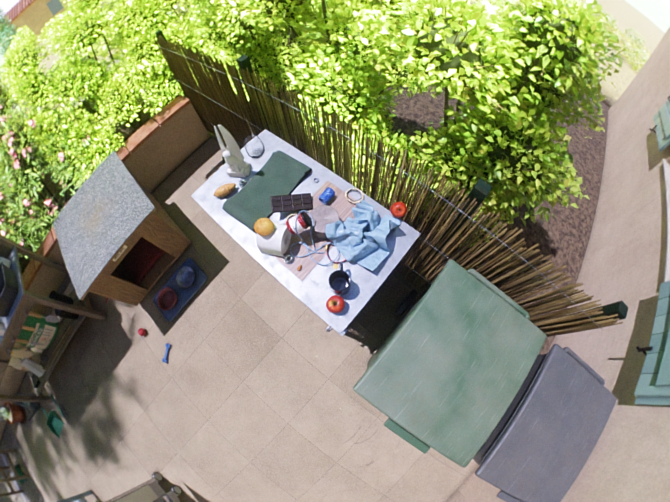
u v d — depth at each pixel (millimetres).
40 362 1359
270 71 2020
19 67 812
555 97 803
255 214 1108
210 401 1532
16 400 976
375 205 1138
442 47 736
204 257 1904
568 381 732
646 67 1579
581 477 615
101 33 1261
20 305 956
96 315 1616
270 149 1265
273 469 1371
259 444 1434
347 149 1083
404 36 767
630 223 1346
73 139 1486
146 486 1031
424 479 1322
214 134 2276
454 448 689
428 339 825
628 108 1939
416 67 806
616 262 1340
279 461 1393
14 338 922
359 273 1035
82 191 1442
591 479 559
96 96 1596
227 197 1173
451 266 911
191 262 1885
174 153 2115
